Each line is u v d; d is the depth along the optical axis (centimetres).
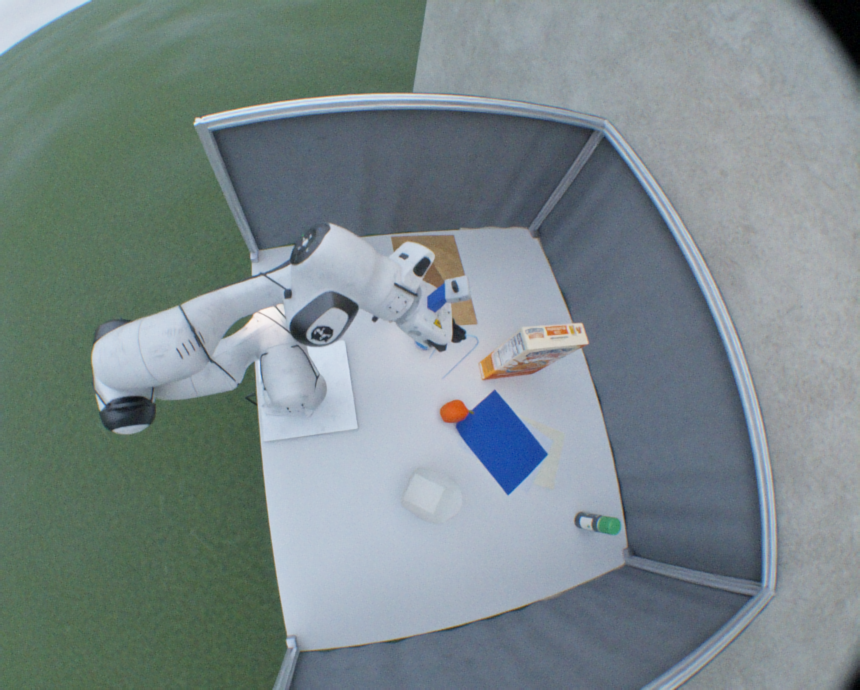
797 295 32.6
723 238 49.5
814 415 29.9
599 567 84.8
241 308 50.3
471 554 87.2
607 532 74.3
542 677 48.7
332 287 40.1
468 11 123.4
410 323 48.1
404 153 83.8
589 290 99.6
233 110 61.8
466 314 109.9
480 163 89.3
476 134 78.1
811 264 27.4
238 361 61.0
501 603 82.5
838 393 23.7
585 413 100.4
